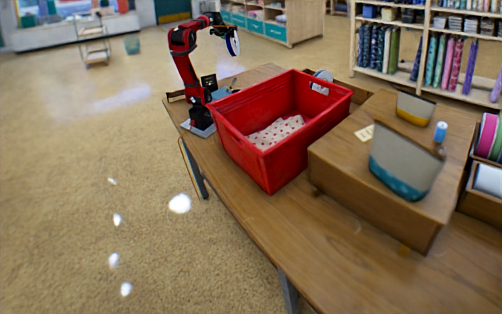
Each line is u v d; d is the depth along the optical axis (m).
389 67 2.490
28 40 3.116
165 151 1.483
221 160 0.667
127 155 1.359
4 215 0.631
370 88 2.509
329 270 0.322
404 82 2.294
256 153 0.490
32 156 1.074
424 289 0.256
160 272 0.632
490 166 0.435
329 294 0.273
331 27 5.250
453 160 0.447
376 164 0.443
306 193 0.544
